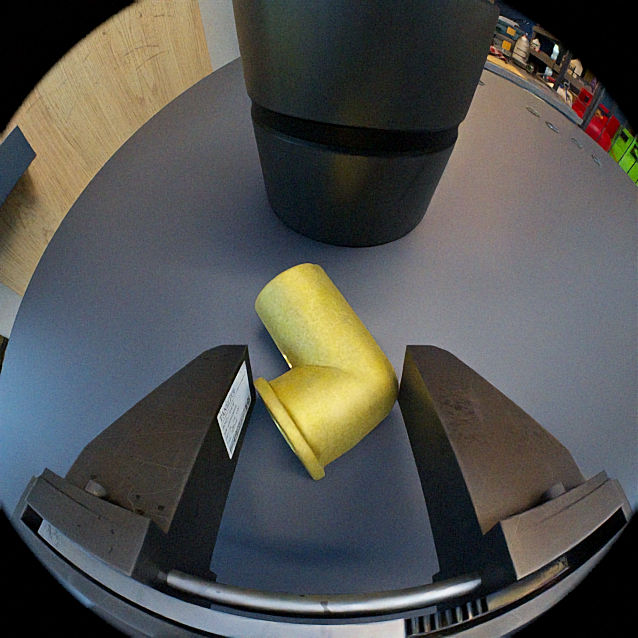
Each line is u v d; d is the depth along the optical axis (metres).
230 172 0.172
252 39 0.053
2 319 0.203
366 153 0.089
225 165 0.175
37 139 0.159
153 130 0.206
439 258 0.148
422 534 0.100
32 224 0.227
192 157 0.181
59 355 0.127
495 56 0.477
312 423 0.083
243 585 0.089
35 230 0.238
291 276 0.105
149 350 0.130
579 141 0.254
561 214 0.169
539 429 0.053
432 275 0.144
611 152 0.441
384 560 0.095
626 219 0.189
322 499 0.108
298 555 0.097
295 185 0.116
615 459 0.097
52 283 0.146
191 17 0.261
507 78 0.438
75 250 0.155
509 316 0.136
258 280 0.143
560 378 0.123
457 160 0.180
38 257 0.262
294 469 0.113
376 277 0.143
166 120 0.211
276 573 0.093
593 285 0.146
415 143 0.085
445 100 0.065
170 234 0.155
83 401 0.119
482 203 0.165
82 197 0.177
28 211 0.209
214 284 0.142
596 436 0.107
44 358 0.126
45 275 0.149
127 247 0.153
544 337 0.132
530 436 0.051
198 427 0.060
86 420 0.115
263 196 0.163
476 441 0.054
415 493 0.108
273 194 0.138
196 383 0.076
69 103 0.178
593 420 0.111
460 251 0.150
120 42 0.174
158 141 0.196
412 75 0.055
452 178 0.172
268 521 0.104
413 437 0.082
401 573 0.092
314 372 0.094
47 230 0.265
